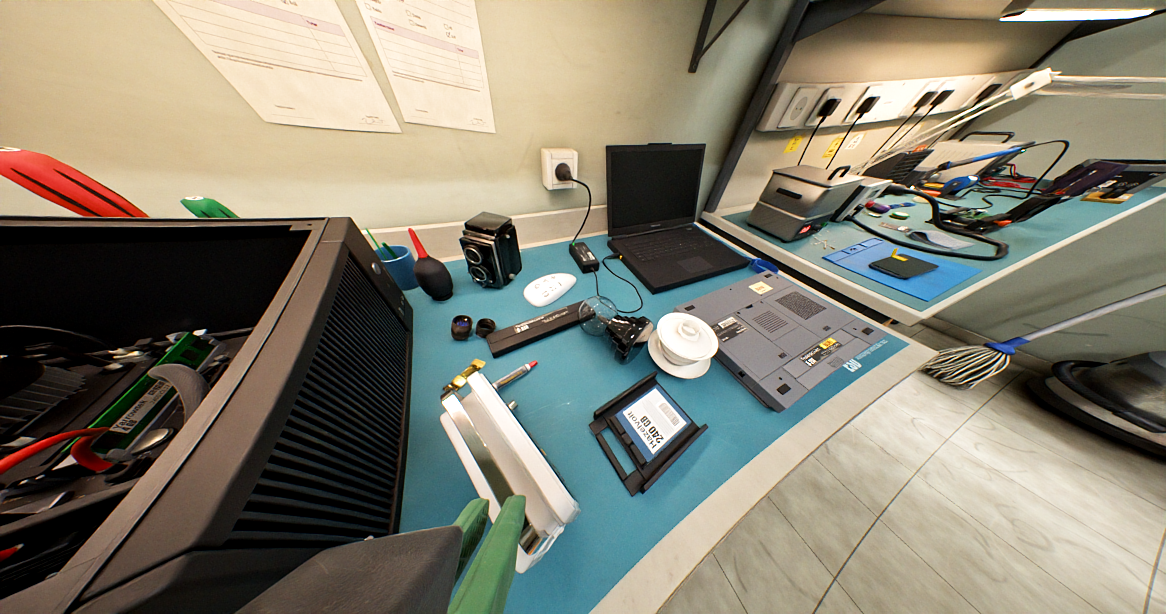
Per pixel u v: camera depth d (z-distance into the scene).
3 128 0.370
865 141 1.196
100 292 0.326
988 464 1.270
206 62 0.372
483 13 0.430
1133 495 1.280
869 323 0.578
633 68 0.575
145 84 0.371
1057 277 1.588
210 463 0.155
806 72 0.780
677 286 0.603
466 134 0.504
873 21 0.790
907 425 1.345
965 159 1.259
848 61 0.837
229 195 0.439
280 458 0.176
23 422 0.311
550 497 0.194
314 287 0.251
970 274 0.741
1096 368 1.455
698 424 0.370
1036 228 0.998
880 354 0.513
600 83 0.560
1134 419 1.339
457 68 0.448
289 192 0.457
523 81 0.497
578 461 0.321
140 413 0.302
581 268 0.613
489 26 0.440
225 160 0.418
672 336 0.398
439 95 0.457
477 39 0.440
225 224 0.314
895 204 1.139
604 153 0.661
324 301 0.244
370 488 0.247
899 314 0.621
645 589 0.256
